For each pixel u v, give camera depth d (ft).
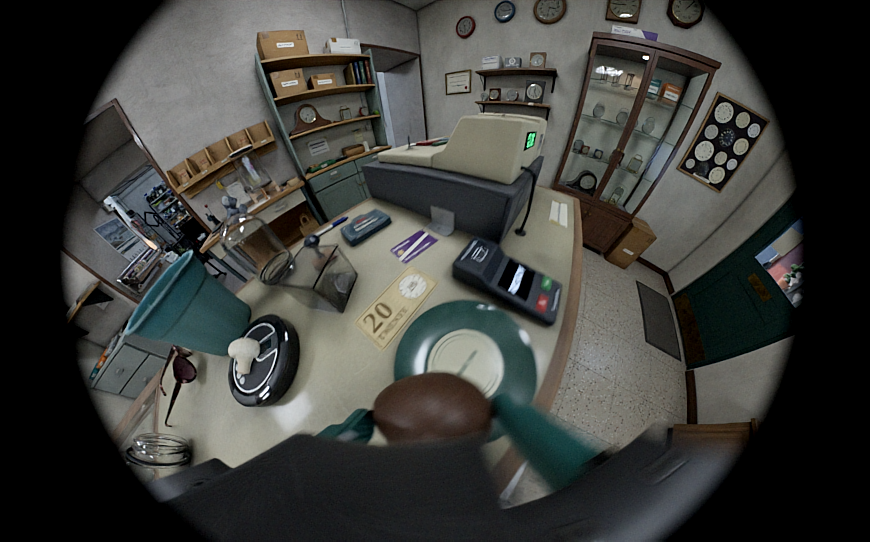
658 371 1.488
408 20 2.911
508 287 0.633
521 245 0.914
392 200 1.319
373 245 1.019
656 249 3.079
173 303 0.223
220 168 2.043
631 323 2.531
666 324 2.071
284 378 0.413
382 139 5.124
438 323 0.609
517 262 0.723
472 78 4.159
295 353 0.511
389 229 1.128
